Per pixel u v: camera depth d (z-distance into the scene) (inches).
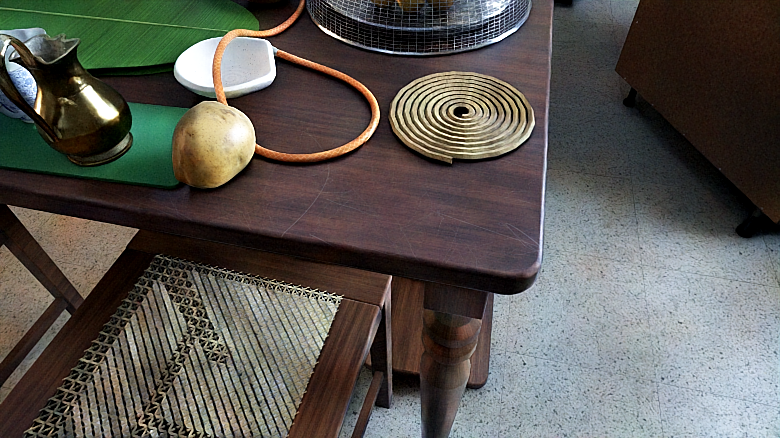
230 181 19.64
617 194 60.59
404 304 47.38
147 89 23.87
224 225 18.19
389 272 17.81
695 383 44.93
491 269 16.73
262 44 24.26
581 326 48.77
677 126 61.45
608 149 66.09
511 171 19.89
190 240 32.85
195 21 27.48
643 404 43.71
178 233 19.08
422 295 48.03
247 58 24.37
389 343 35.91
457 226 18.00
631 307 50.15
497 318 49.43
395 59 25.47
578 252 54.79
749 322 48.95
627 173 63.02
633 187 61.36
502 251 17.22
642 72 65.37
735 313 49.62
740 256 54.26
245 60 24.35
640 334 48.16
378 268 17.78
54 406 26.15
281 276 30.87
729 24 51.96
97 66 24.45
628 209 58.95
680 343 47.52
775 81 48.46
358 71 24.77
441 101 22.57
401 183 19.49
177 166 18.30
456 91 23.05
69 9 28.47
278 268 31.28
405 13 28.47
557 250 55.04
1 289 52.26
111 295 30.05
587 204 59.54
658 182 61.90
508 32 26.75
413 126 21.40
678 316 49.44
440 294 20.69
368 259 17.52
